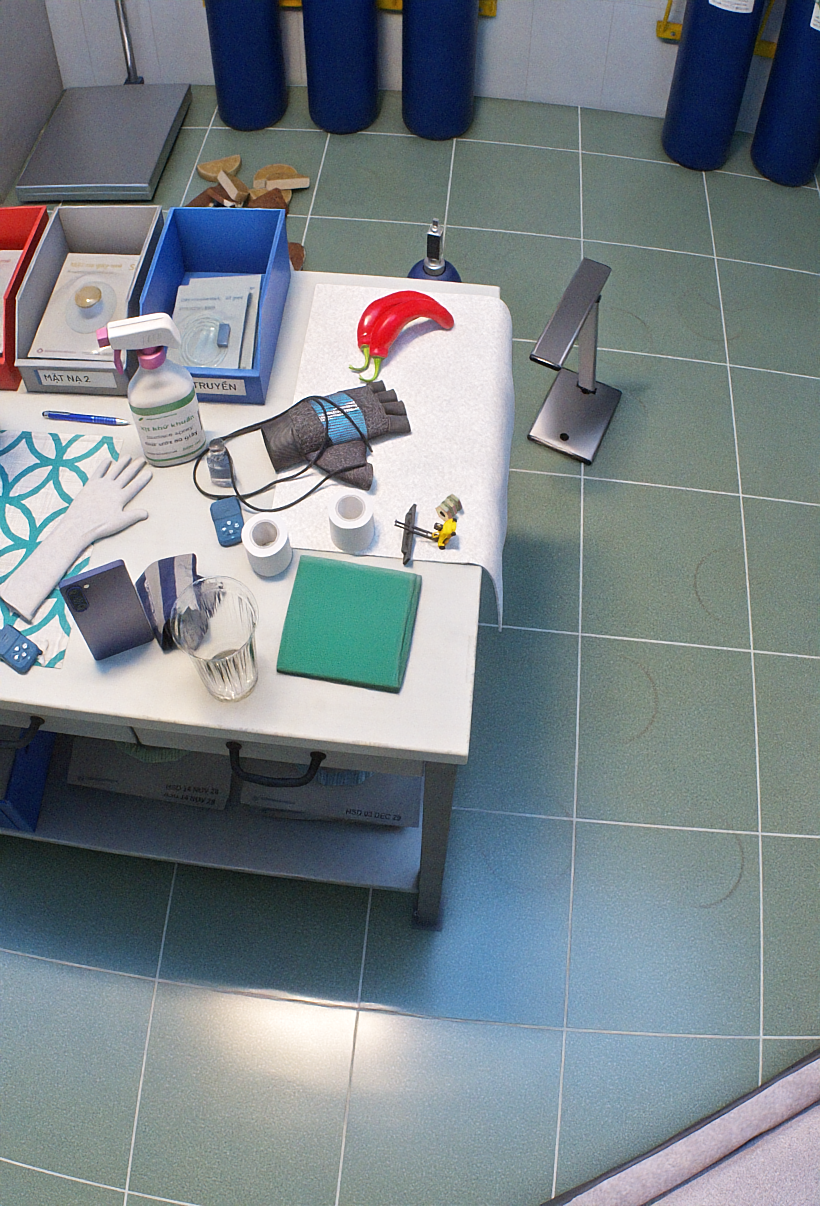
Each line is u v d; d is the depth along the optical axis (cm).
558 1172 174.7
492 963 193.5
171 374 123.6
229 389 138.2
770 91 280.1
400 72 313.8
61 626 124.3
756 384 261.1
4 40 271.5
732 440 252.2
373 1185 173.7
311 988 191.0
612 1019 188.3
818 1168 162.2
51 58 308.8
